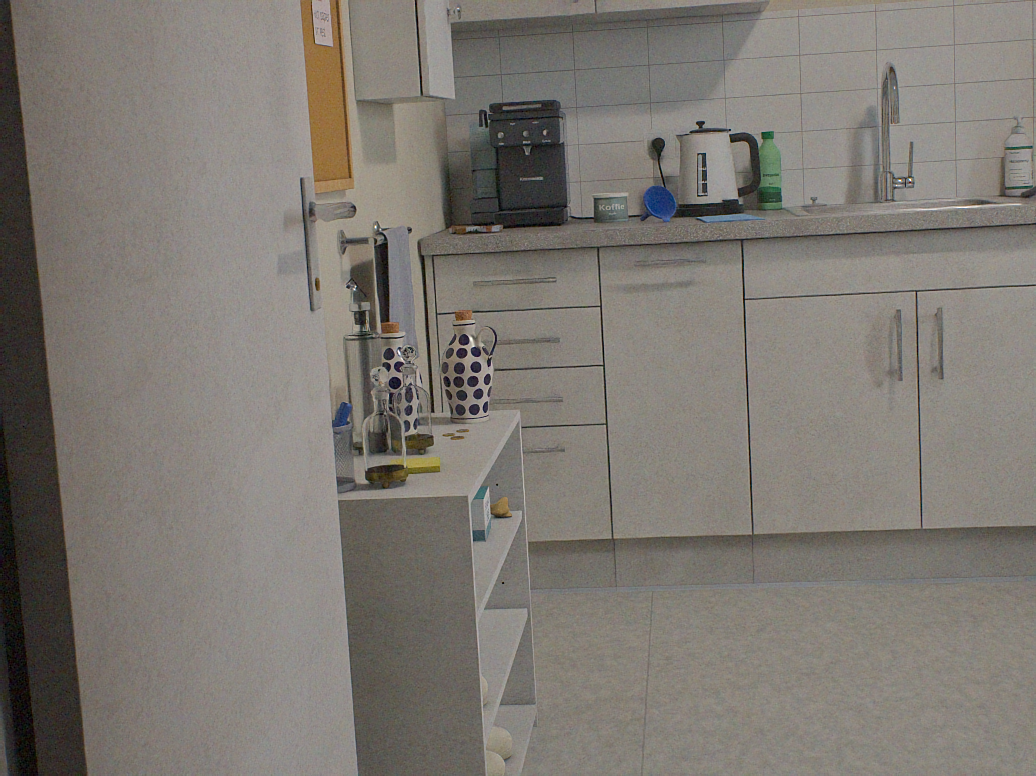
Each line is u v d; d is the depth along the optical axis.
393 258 3.115
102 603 1.307
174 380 1.512
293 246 1.994
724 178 4.167
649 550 4.038
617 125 4.405
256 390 1.796
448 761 2.384
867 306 3.832
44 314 1.214
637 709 3.208
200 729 1.547
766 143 4.286
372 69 3.201
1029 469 3.851
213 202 1.662
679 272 3.864
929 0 4.277
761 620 3.752
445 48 3.433
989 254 3.787
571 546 4.057
